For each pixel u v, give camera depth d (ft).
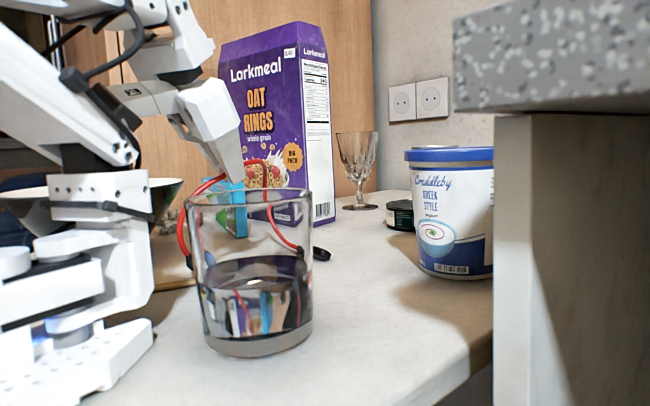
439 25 2.799
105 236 0.778
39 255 0.703
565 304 0.673
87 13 0.806
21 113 0.654
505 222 0.599
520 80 0.456
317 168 1.891
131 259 0.804
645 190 0.953
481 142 2.651
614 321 0.859
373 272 1.208
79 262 0.730
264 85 1.930
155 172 2.216
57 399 0.615
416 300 0.983
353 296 1.028
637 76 0.372
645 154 0.933
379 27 3.235
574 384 0.725
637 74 0.372
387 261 1.311
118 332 0.776
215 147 1.082
